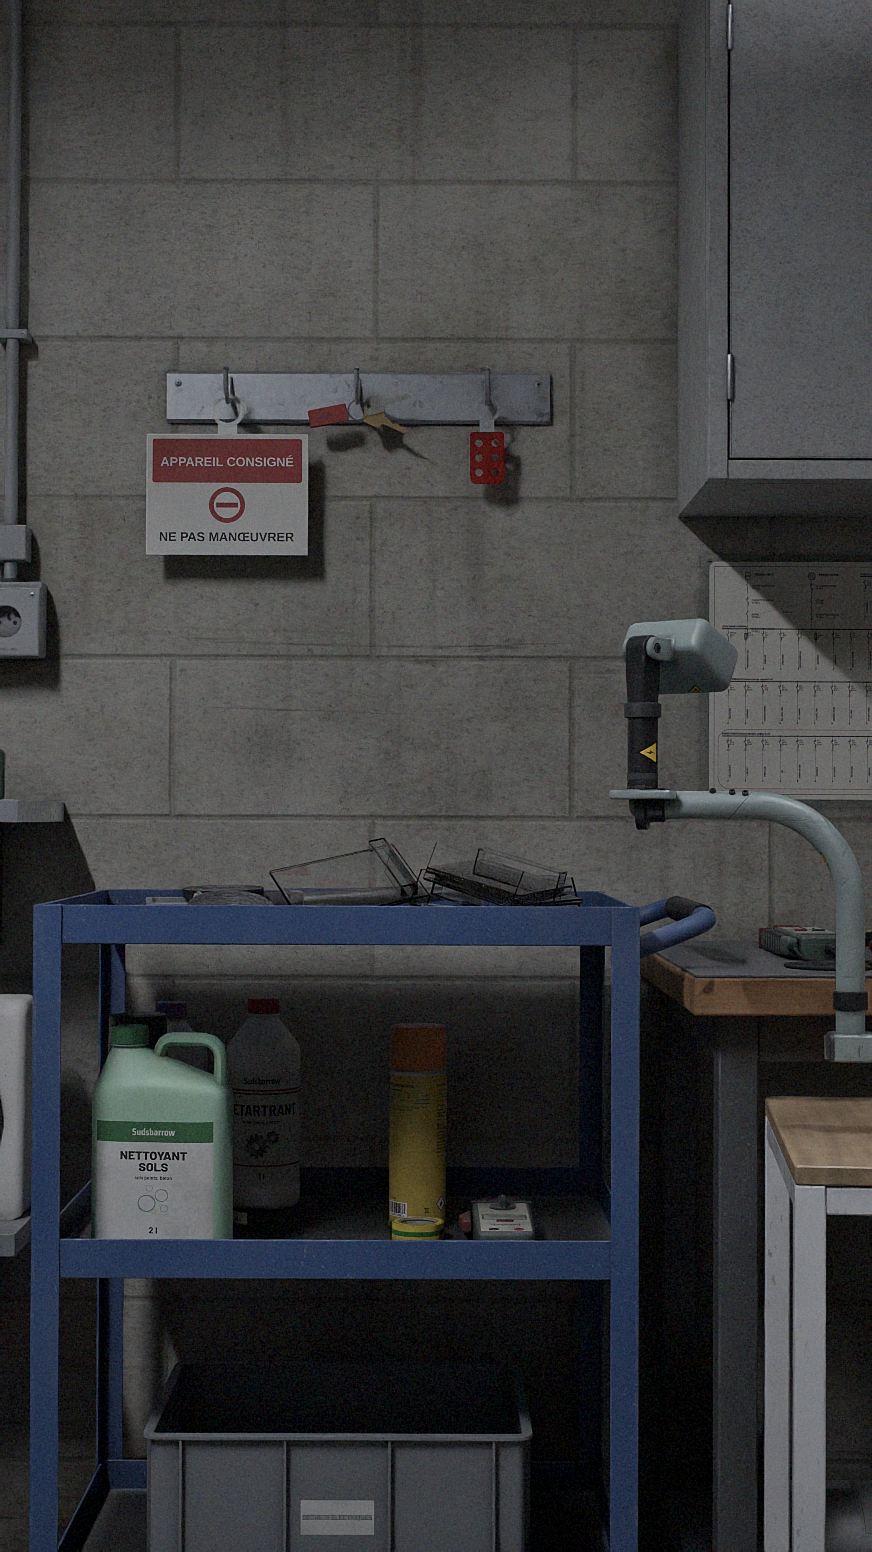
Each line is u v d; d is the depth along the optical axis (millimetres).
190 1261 2109
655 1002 2669
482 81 2690
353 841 2672
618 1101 2110
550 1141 2666
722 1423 2119
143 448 2680
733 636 2671
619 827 2673
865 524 2681
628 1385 2105
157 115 2688
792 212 2383
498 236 2686
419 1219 2306
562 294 2685
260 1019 2474
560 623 2677
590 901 2557
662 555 2679
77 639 2676
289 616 2677
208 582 2677
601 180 2688
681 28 2650
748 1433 2119
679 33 2671
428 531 2679
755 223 2383
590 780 2674
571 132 2689
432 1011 2668
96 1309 2661
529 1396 2660
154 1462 2186
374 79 2689
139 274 2684
